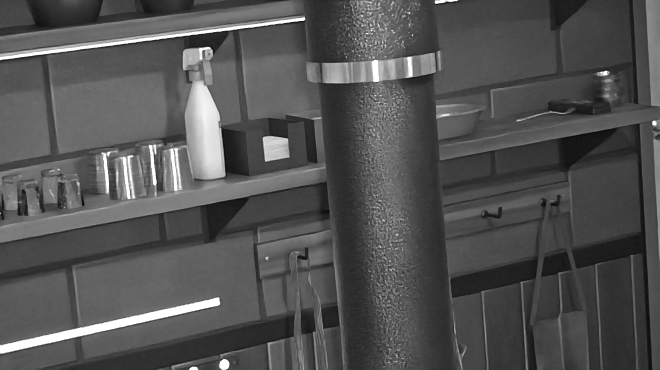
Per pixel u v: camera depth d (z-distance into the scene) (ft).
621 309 12.145
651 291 12.277
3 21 9.436
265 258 10.438
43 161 9.669
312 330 10.754
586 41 11.695
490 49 11.263
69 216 9.002
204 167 9.689
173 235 10.151
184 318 10.254
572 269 11.645
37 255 9.699
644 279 12.227
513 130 10.631
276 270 10.490
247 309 10.483
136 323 10.053
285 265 10.521
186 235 10.199
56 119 9.668
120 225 9.960
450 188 11.230
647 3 16.258
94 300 9.922
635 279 12.184
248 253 10.444
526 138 10.595
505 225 11.497
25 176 9.608
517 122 10.980
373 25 5.132
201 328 10.324
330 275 10.787
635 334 12.250
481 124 11.036
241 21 9.426
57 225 8.971
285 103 10.465
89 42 8.979
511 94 11.402
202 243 10.265
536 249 11.667
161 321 10.173
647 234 12.194
